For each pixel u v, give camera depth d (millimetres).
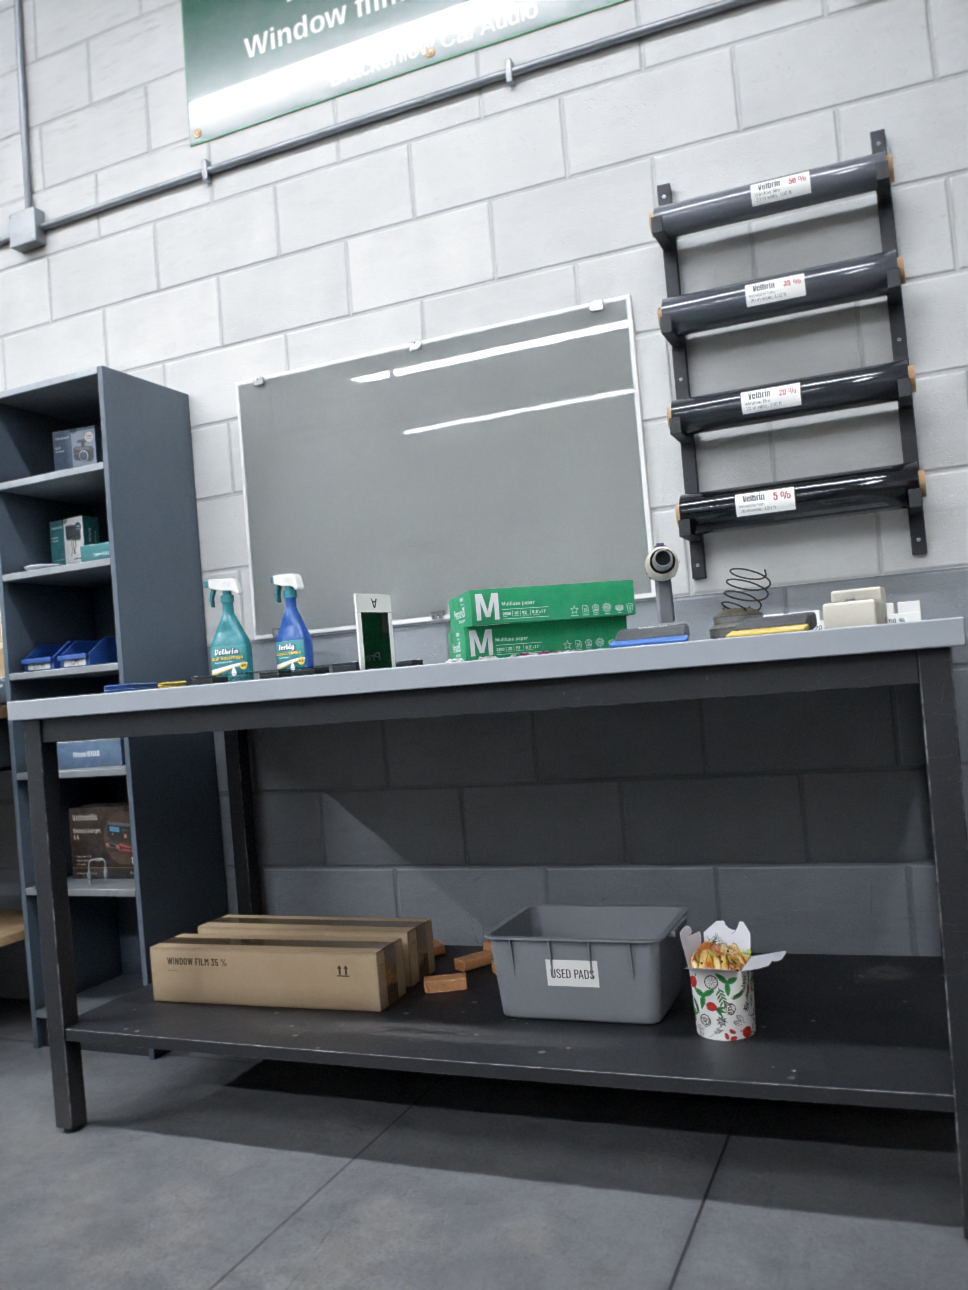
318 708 1846
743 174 2256
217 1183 1829
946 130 2095
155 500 2674
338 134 2651
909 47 2119
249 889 2703
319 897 2701
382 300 2607
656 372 2338
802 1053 1651
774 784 2248
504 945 1936
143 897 2510
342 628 2650
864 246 2161
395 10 2578
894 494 2035
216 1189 1806
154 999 2239
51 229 3035
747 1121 1906
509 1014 1946
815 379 2100
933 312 2111
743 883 2277
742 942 1822
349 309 2644
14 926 2830
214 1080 2332
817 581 2208
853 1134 1815
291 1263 1550
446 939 2560
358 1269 1520
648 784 2357
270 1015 2078
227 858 2813
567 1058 1718
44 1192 1839
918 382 2124
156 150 2881
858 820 2182
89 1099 2271
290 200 2710
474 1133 1954
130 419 2610
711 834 2303
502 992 1949
